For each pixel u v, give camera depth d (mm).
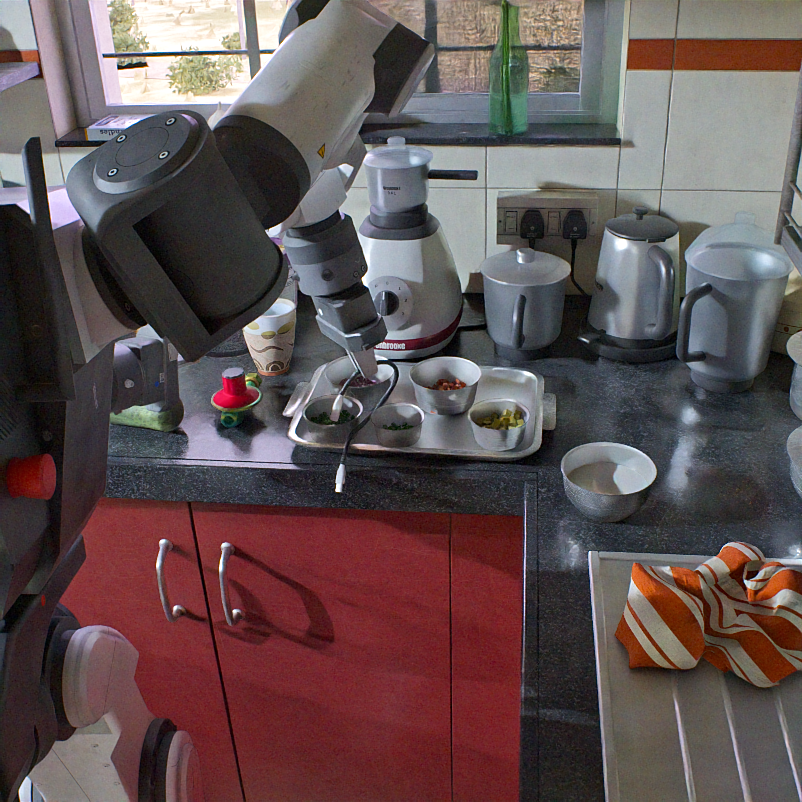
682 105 1551
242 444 1339
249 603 1438
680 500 1192
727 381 1399
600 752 863
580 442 1315
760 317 1334
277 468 1285
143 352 1241
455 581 1370
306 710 1544
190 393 1471
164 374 1277
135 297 682
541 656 970
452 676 1467
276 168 737
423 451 1269
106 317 711
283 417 1400
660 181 1618
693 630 925
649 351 1499
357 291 1160
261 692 1535
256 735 1590
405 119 1708
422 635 1430
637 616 953
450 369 1437
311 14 800
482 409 1336
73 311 682
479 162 1639
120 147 673
